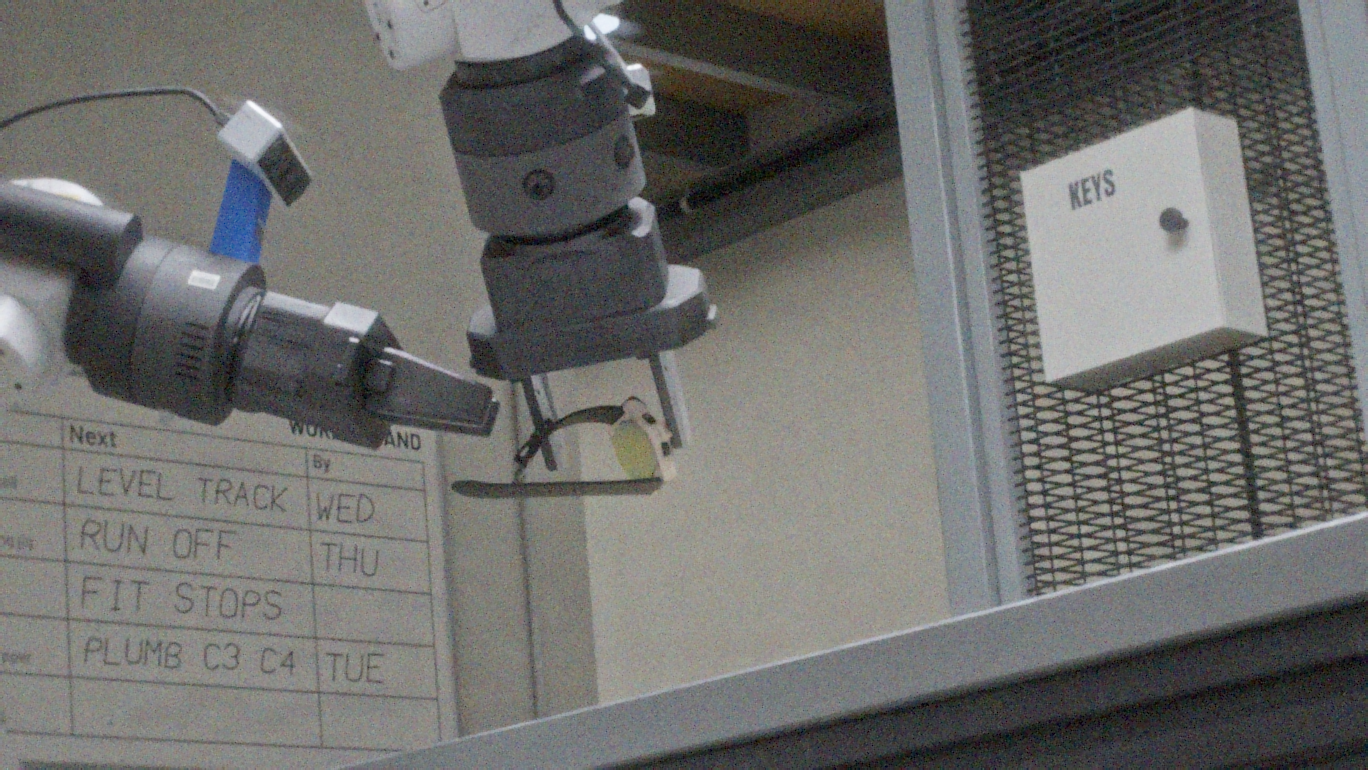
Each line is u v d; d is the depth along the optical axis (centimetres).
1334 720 87.1
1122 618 92.7
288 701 489.8
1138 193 242.8
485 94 130.6
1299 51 325.3
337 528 506.8
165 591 477.9
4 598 455.6
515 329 136.5
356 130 536.5
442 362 537.0
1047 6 264.1
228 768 477.5
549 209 131.9
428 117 550.1
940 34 272.3
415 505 520.6
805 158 771.5
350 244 528.6
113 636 468.4
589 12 130.4
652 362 137.9
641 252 134.6
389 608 510.4
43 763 444.2
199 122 511.0
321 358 136.9
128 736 465.3
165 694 472.6
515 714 527.5
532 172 131.4
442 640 516.9
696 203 802.5
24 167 482.1
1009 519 258.4
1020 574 257.1
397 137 543.3
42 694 455.9
